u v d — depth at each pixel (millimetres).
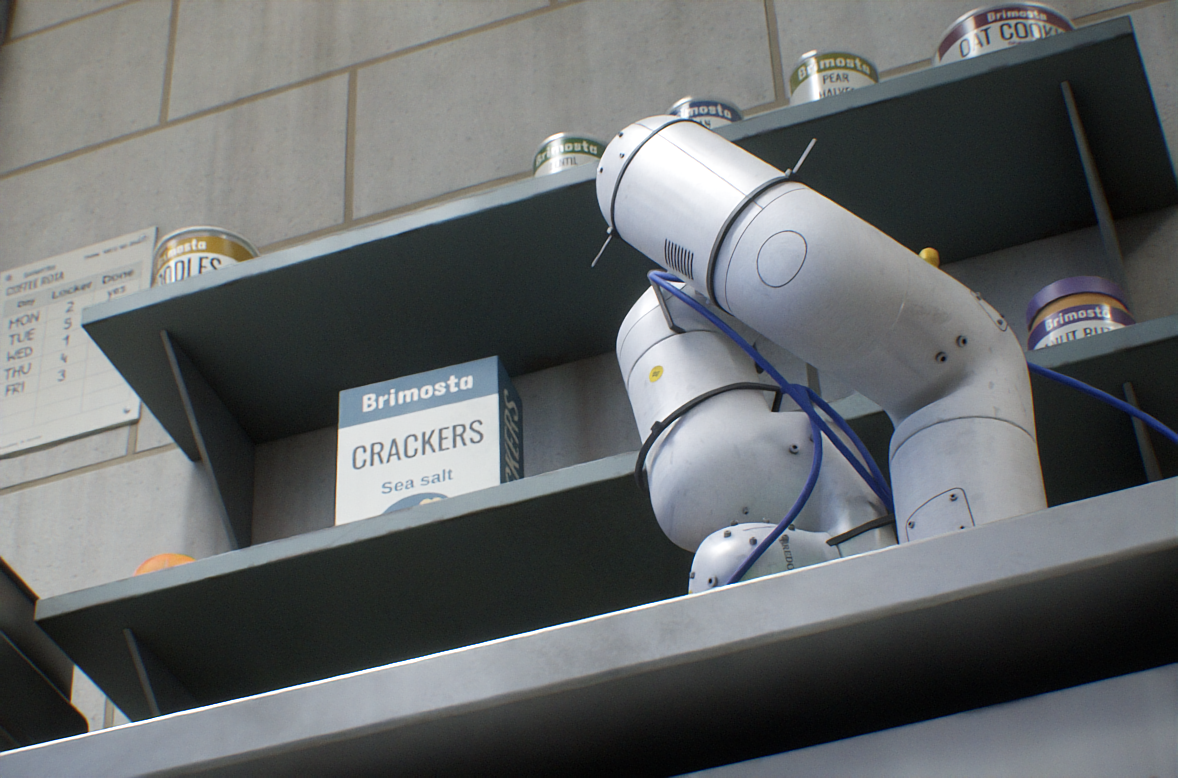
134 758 1218
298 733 1192
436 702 1175
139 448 2294
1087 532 1105
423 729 1180
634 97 2330
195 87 2561
